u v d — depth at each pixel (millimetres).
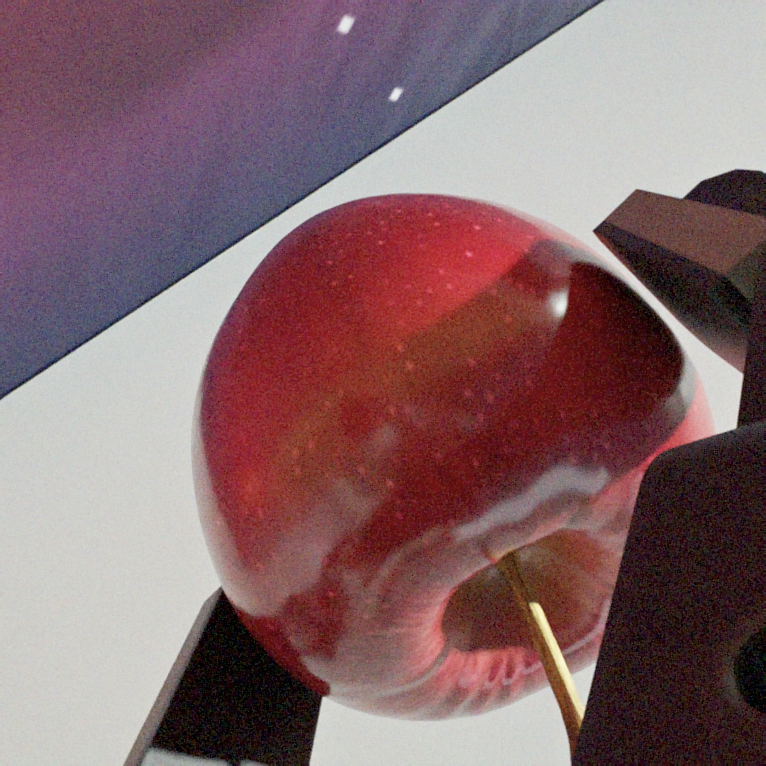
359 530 62
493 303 65
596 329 66
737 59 262
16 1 134
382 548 62
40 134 160
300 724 89
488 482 60
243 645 92
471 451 60
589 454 62
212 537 77
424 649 71
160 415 221
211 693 82
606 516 67
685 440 68
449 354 62
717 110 254
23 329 208
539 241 75
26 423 223
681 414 68
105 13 147
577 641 82
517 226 78
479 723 181
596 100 259
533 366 62
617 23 273
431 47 230
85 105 162
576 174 247
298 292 75
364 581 64
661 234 57
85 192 182
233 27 172
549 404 61
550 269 70
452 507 60
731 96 256
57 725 187
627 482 65
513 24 251
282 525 66
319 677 73
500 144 254
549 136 254
